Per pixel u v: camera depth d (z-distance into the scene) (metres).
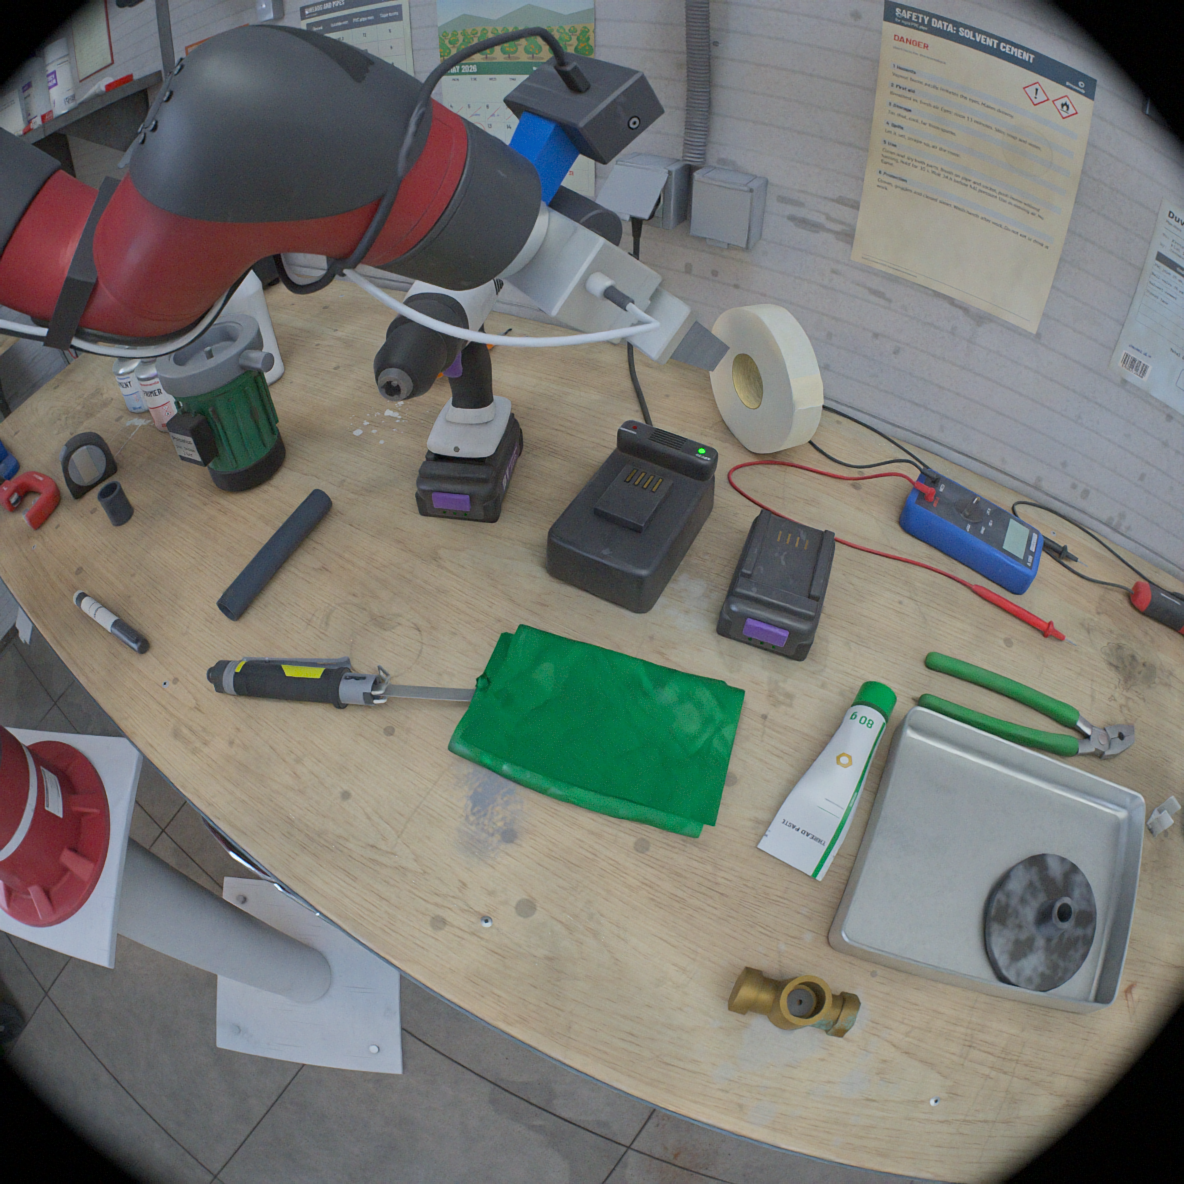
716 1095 0.314
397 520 0.631
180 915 0.643
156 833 1.274
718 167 0.601
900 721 0.484
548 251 0.309
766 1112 0.302
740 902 0.402
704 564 0.591
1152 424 0.496
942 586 0.570
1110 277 0.436
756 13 0.452
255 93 0.163
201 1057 0.942
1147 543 0.580
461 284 0.300
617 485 0.571
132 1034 0.941
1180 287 0.383
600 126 0.266
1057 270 0.472
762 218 0.615
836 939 0.362
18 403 1.402
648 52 0.536
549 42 0.234
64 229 0.222
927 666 0.512
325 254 0.253
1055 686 0.492
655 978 0.371
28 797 0.416
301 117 0.178
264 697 0.491
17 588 0.582
